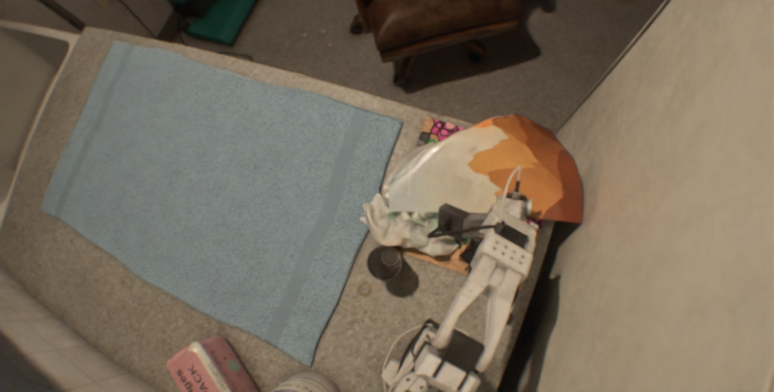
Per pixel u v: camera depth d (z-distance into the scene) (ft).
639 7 5.240
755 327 0.545
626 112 1.626
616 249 1.328
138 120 2.203
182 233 2.031
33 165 2.264
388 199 1.910
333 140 2.055
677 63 1.199
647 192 1.217
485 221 1.432
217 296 1.943
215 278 1.966
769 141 0.644
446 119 2.036
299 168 2.041
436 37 3.957
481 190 1.837
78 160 2.205
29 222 2.176
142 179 2.122
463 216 1.500
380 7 3.776
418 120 2.048
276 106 2.123
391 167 2.011
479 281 1.198
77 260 2.079
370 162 2.009
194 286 1.964
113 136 2.206
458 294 1.171
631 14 5.226
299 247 1.960
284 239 1.974
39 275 2.088
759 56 0.717
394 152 2.026
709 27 0.994
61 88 2.368
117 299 2.004
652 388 0.799
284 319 1.894
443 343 1.060
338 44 5.499
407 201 1.824
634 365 0.925
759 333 0.528
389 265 1.914
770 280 0.546
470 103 5.147
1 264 2.141
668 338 0.823
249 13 5.684
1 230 2.196
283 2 5.755
